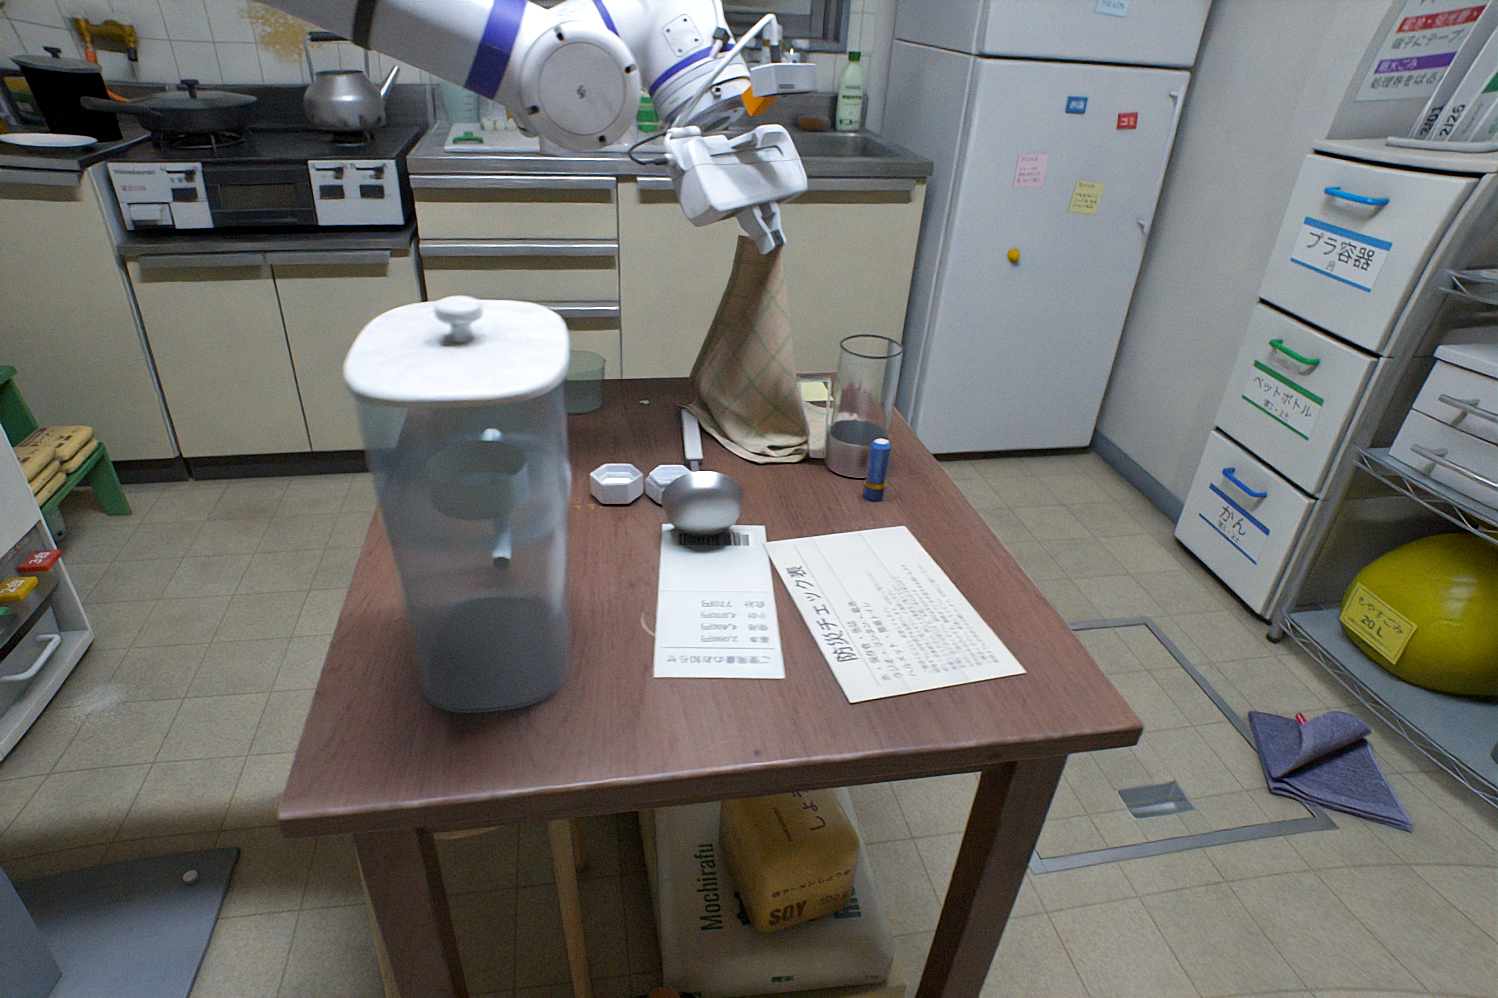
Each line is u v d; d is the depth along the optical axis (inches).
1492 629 57.51
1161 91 77.20
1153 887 50.55
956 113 79.06
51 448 68.62
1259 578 71.71
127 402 79.46
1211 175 78.46
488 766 22.47
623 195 77.63
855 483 35.93
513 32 26.98
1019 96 75.44
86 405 78.92
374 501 83.82
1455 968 48.19
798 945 38.69
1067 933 47.90
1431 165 56.56
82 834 50.81
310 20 26.10
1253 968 46.53
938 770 26.75
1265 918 49.06
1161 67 78.65
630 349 85.19
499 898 48.57
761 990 38.80
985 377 89.55
